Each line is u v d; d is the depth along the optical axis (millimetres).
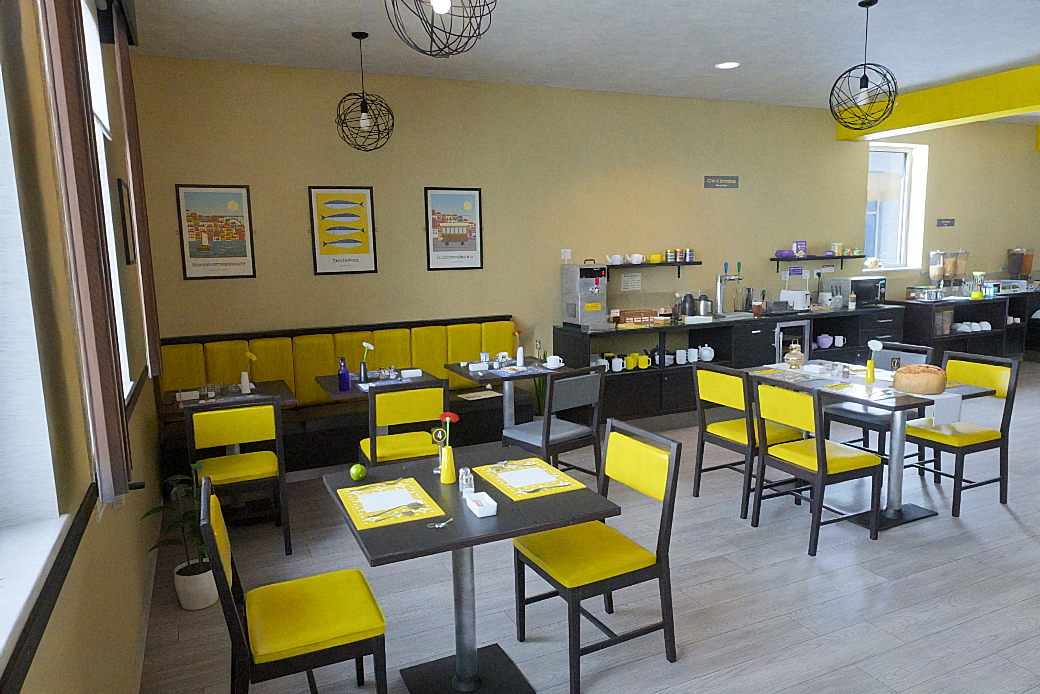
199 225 4754
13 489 1578
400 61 4816
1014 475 4624
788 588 3201
